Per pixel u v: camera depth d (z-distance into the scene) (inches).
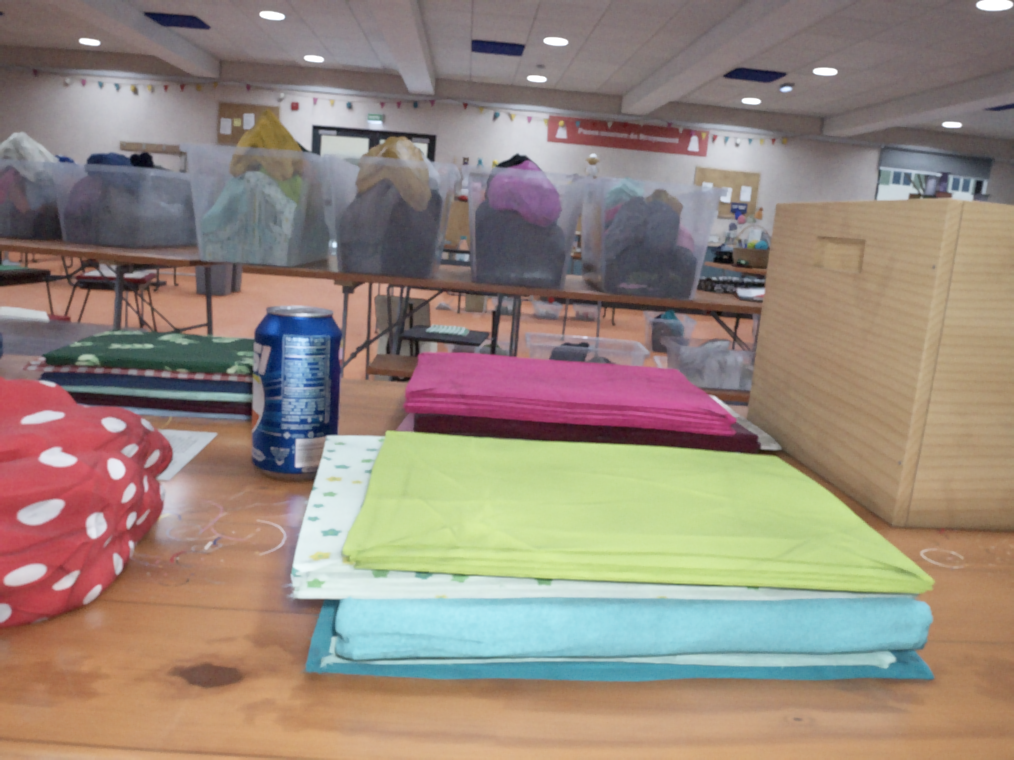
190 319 249.51
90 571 14.97
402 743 12.01
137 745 11.36
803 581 14.31
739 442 27.21
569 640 13.69
